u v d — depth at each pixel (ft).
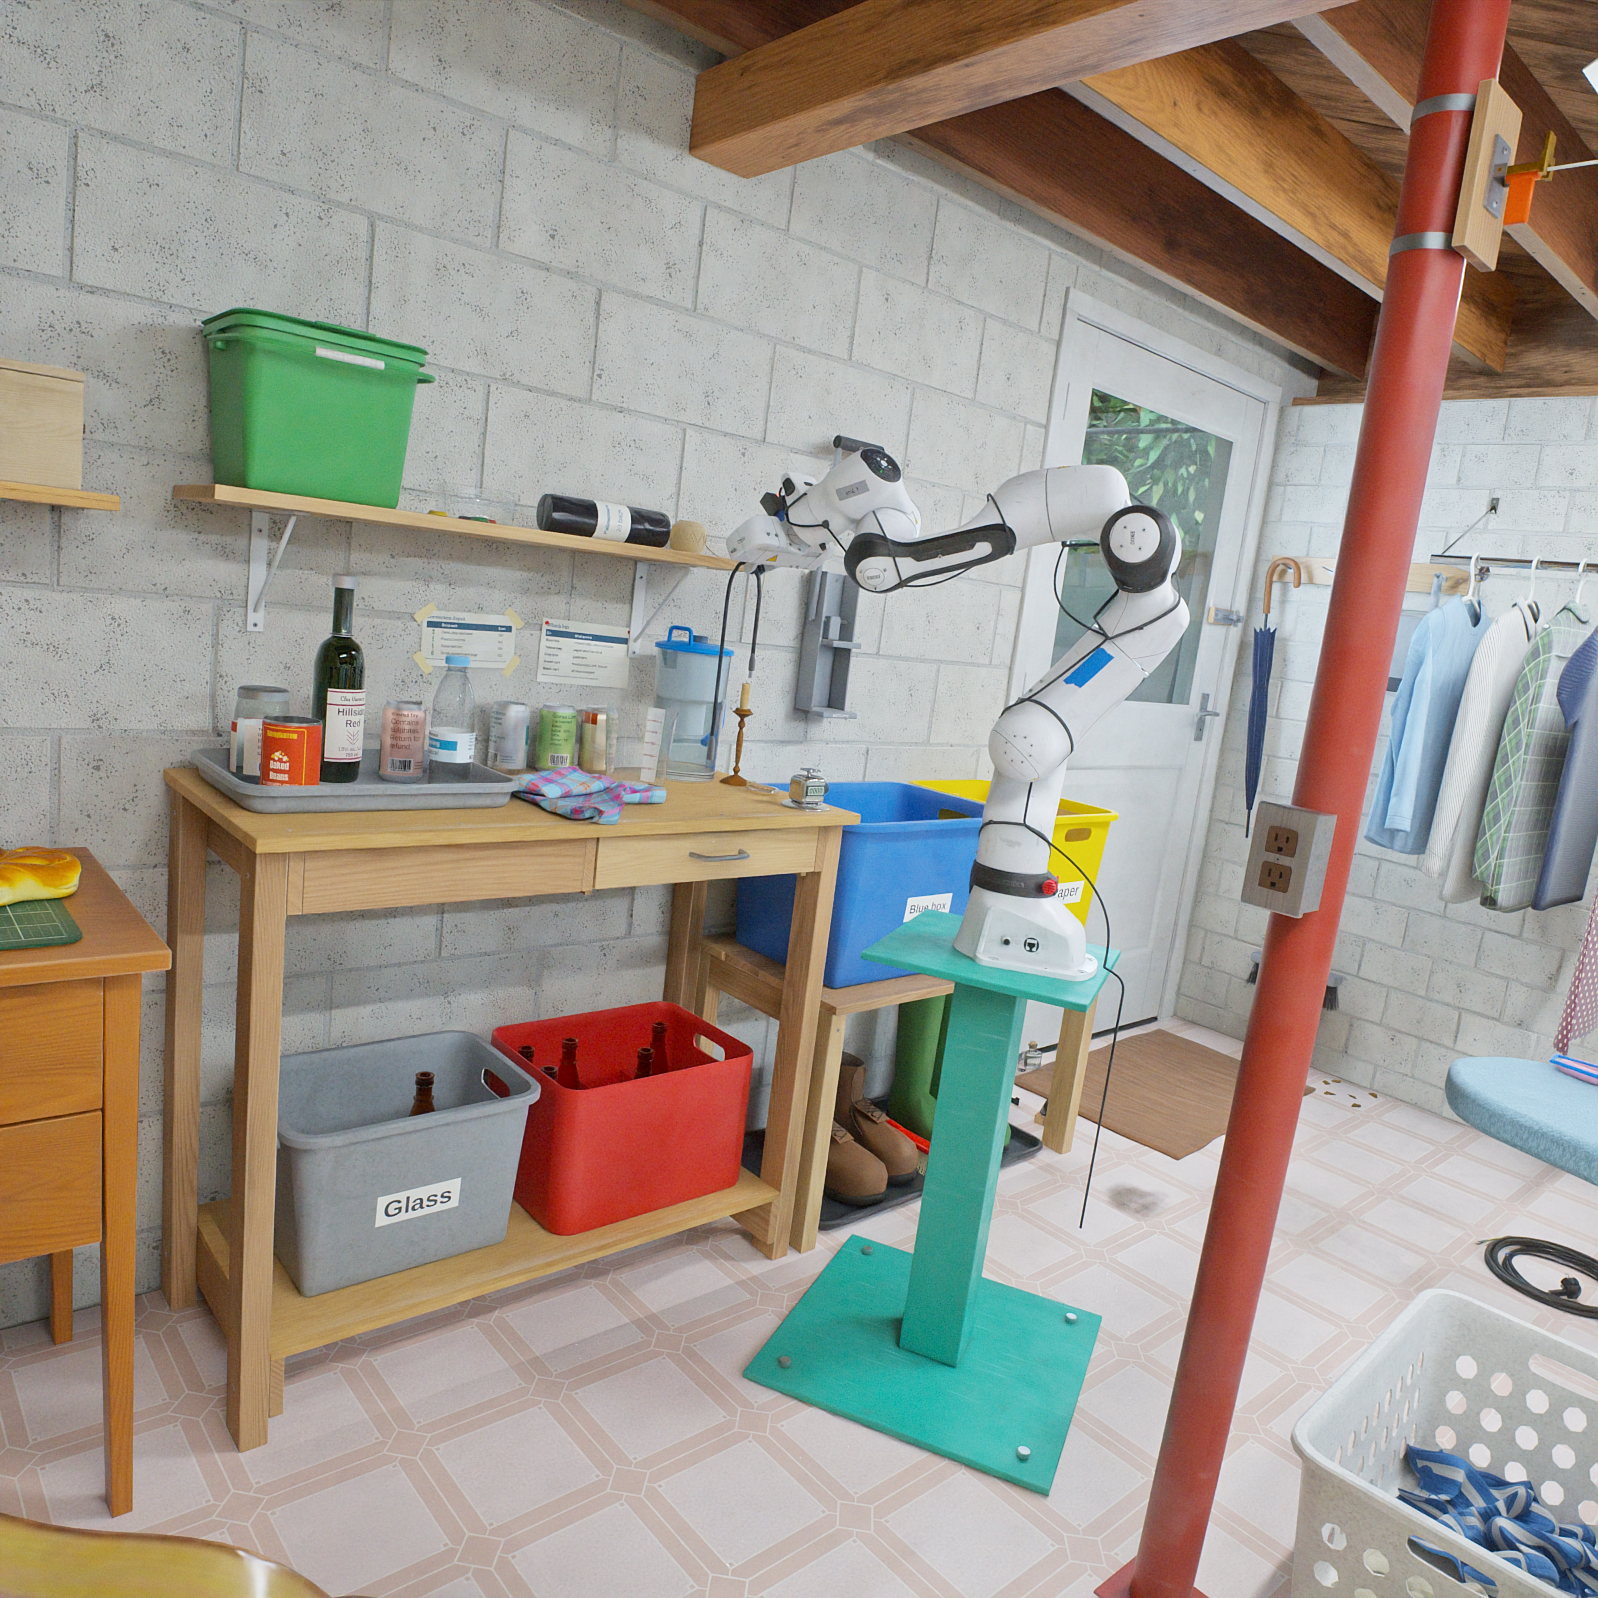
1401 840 9.423
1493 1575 4.009
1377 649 3.995
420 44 5.594
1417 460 3.892
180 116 5.003
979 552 5.610
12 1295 5.519
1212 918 12.339
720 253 6.971
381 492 5.307
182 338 5.192
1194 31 4.628
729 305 7.090
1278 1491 5.509
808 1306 6.520
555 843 5.410
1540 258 7.713
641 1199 6.454
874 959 5.635
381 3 5.441
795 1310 6.468
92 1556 0.861
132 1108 4.283
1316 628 11.433
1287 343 10.693
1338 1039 11.337
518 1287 6.437
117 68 4.811
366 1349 5.758
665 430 6.972
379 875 4.870
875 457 5.717
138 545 5.250
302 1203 5.244
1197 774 11.982
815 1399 5.748
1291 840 3.994
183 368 5.221
